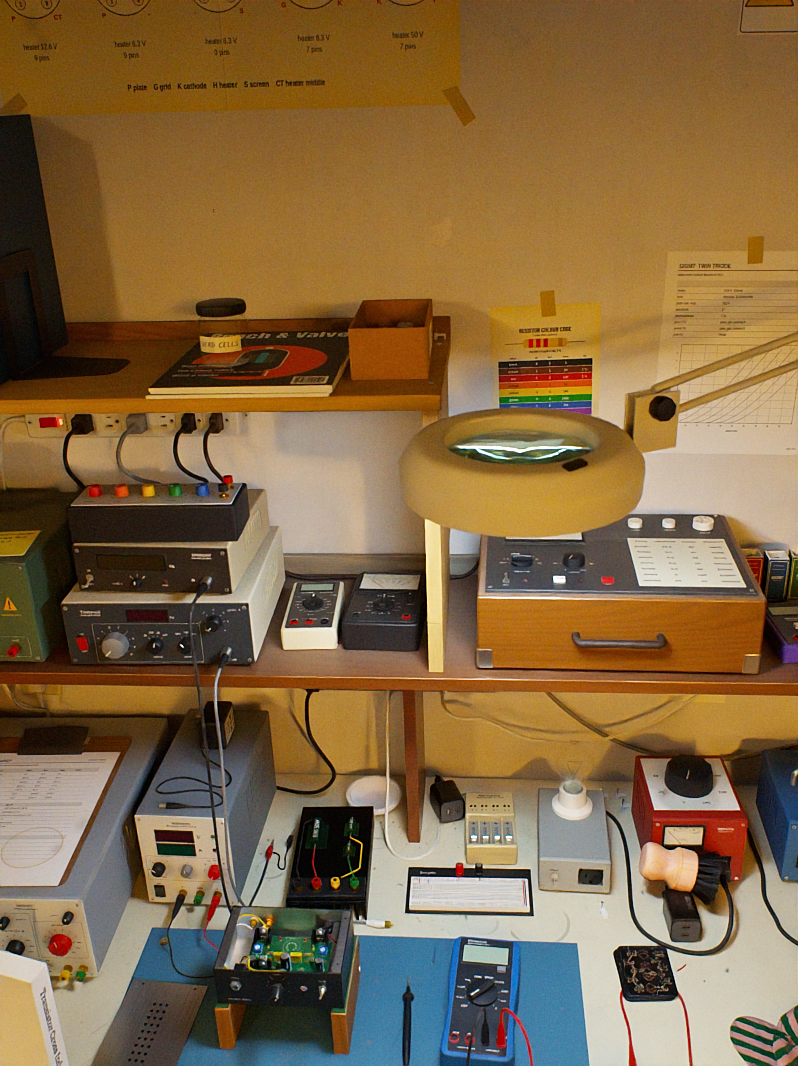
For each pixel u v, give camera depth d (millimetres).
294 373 1156
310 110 1280
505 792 1626
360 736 1665
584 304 1349
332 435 1455
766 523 1456
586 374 1388
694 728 1606
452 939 1347
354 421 1444
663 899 1365
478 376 1402
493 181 1297
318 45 1247
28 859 1311
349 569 1513
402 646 1298
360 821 1523
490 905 1387
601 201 1296
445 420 910
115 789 1445
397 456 1460
